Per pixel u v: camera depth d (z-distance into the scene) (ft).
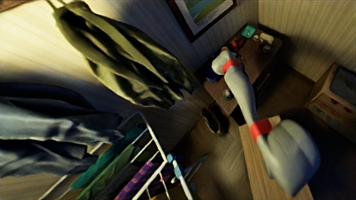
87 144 1.572
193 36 2.715
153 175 1.971
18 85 1.251
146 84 1.699
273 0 3.888
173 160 2.043
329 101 3.519
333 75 3.458
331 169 3.478
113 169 2.044
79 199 1.825
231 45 3.794
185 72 2.299
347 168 3.444
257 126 1.009
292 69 5.322
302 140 0.864
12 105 1.042
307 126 4.155
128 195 1.923
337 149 3.706
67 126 1.296
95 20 1.209
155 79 1.925
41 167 1.300
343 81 3.311
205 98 4.451
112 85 1.424
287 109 4.553
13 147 1.094
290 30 4.140
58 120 1.223
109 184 1.888
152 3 1.919
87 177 1.964
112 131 1.709
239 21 4.000
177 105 3.426
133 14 1.796
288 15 3.830
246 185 3.540
